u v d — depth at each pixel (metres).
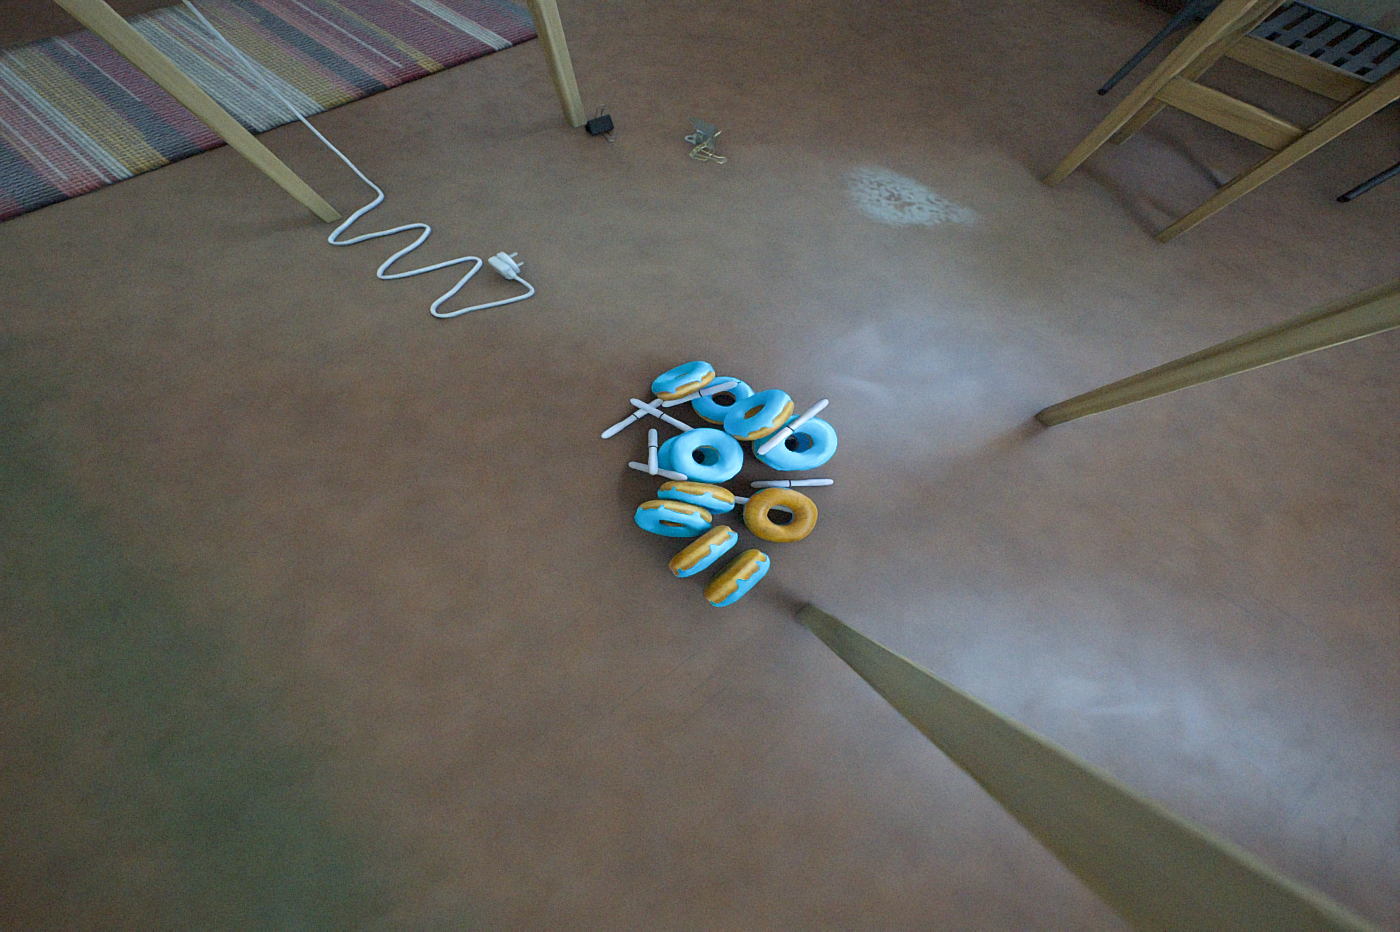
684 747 0.373
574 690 0.385
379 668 0.385
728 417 0.423
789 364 0.524
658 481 0.462
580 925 0.327
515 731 0.372
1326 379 0.550
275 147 0.627
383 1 0.768
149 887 0.325
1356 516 0.481
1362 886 0.356
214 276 0.537
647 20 0.792
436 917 0.325
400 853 0.338
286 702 0.373
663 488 0.383
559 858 0.341
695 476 0.395
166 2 0.750
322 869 0.333
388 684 0.381
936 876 0.347
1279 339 0.297
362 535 0.428
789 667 0.399
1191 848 0.093
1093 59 0.806
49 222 0.558
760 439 0.440
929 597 0.428
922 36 0.811
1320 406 0.534
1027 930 0.337
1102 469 0.489
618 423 0.473
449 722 0.372
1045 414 0.496
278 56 0.697
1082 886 0.349
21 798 0.341
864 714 0.388
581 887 0.335
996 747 0.146
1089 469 0.488
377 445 0.463
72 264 0.535
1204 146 0.721
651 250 0.583
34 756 0.351
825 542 0.445
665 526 0.408
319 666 0.384
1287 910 0.078
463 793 0.354
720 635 0.407
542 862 0.340
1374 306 0.255
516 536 0.434
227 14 0.734
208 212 0.575
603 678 0.390
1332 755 0.391
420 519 0.436
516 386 0.497
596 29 0.774
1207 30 0.462
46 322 0.502
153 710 0.366
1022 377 0.532
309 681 0.379
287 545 0.421
